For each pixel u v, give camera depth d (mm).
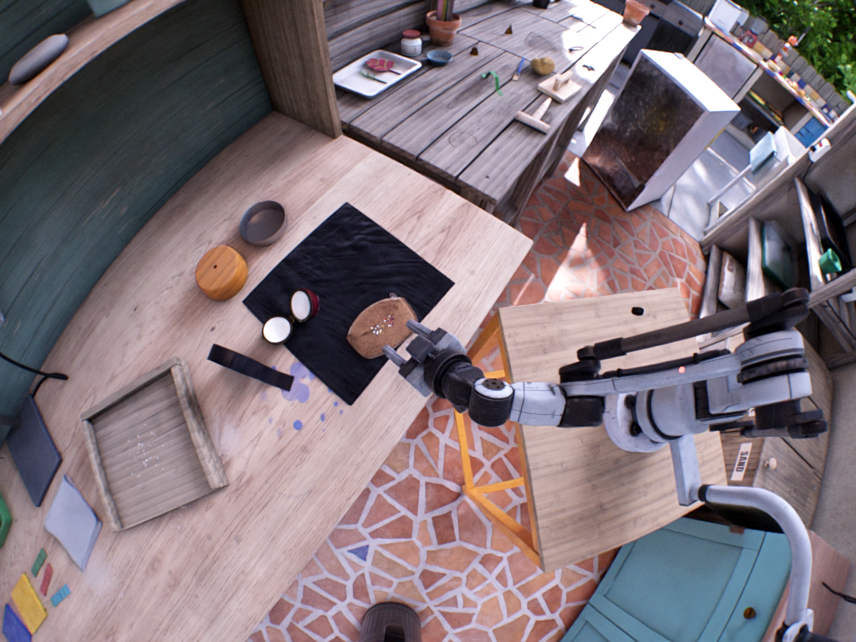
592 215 1799
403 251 570
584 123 2020
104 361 444
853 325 724
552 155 1602
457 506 1212
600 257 1694
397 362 425
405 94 767
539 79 860
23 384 372
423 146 696
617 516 459
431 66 832
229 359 400
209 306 505
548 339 564
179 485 380
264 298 519
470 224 603
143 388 424
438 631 998
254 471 422
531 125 748
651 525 453
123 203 475
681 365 246
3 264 274
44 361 416
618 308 599
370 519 1164
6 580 211
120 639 255
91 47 169
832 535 476
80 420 396
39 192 295
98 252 469
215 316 500
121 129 387
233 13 421
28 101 141
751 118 2361
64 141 297
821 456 665
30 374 386
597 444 504
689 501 391
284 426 452
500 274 571
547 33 1025
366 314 514
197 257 536
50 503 321
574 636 890
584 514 460
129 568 320
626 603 834
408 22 837
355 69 792
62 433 378
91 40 165
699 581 646
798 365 153
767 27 1652
